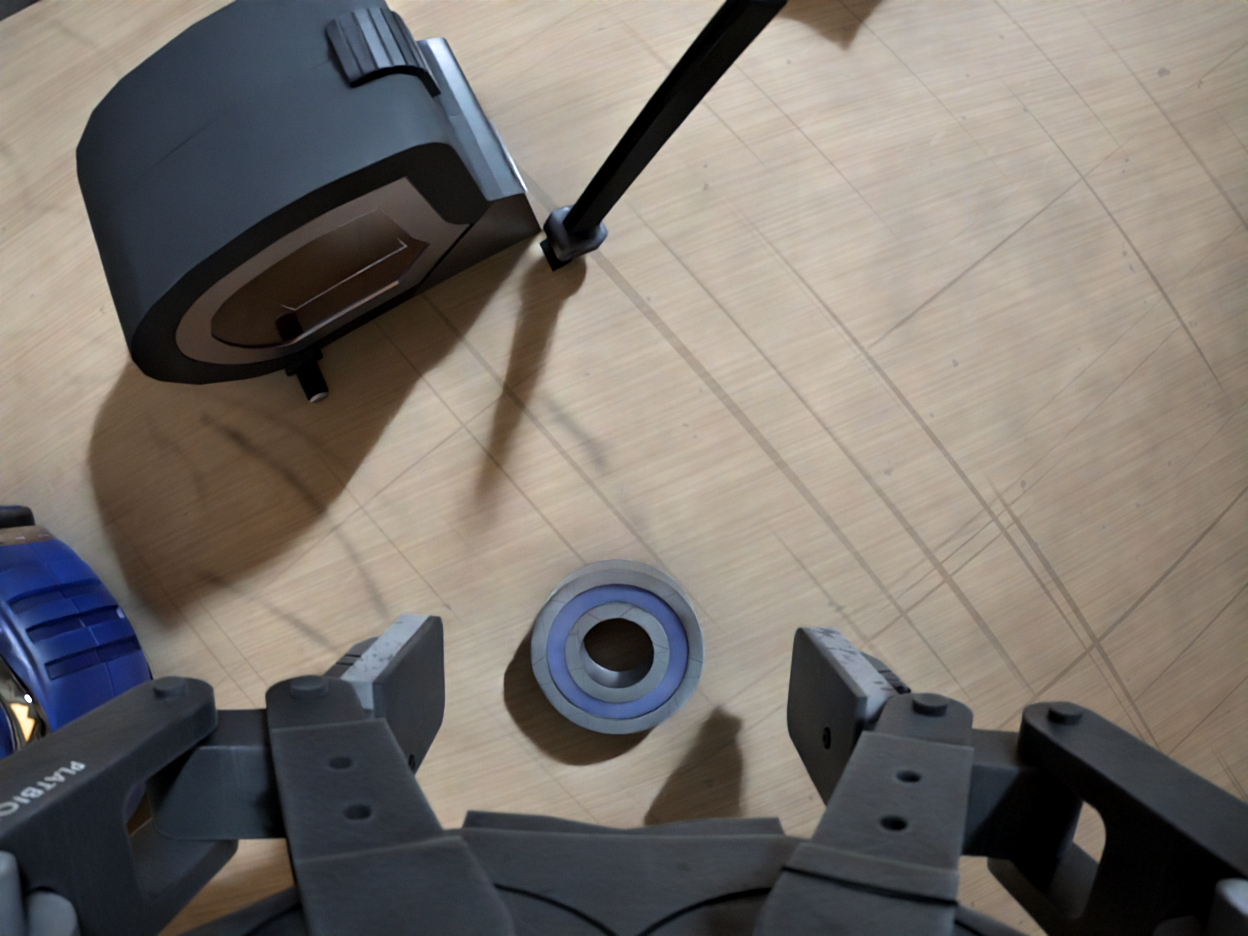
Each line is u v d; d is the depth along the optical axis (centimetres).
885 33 14.6
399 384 15.2
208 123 8.6
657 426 15.2
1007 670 15.4
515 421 15.2
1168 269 14.7
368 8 8.8
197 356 11.8
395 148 8.9
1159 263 14.7
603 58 14.8
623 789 15.6
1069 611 15.3
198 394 15.3
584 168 14.9
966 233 14.8
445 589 15.5
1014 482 15.1
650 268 15.0
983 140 14.7
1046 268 14.8
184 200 8.7
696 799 15.6
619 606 14.3
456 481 15.3
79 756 6.1
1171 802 5.8
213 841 7.9
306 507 15.4
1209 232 14.7
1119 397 15.0
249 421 15.3
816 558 15.3
